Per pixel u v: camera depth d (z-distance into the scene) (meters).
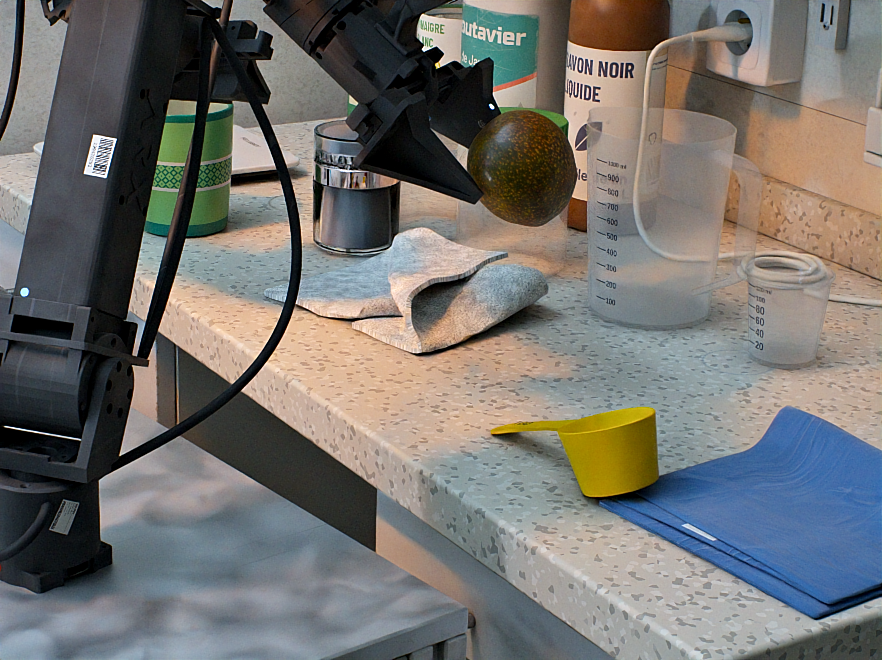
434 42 1.915
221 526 1.157
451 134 1.403
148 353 1.111
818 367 1.448
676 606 1.084
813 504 1.204
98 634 1.030
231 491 1.205
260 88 1.533
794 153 1.740
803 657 1.062
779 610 1.083
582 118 1.721
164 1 1.093
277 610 1.061
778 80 1.704
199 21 1.468
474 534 1.208
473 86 1.386
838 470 1.226
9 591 1.072
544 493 1.221
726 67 1.735
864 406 1.377
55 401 1.057
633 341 1.489
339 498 1.794
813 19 1.693
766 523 1.174
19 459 1.065
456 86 1.393
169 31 1.104
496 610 1.240
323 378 1.395
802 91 1.719
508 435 1.307
